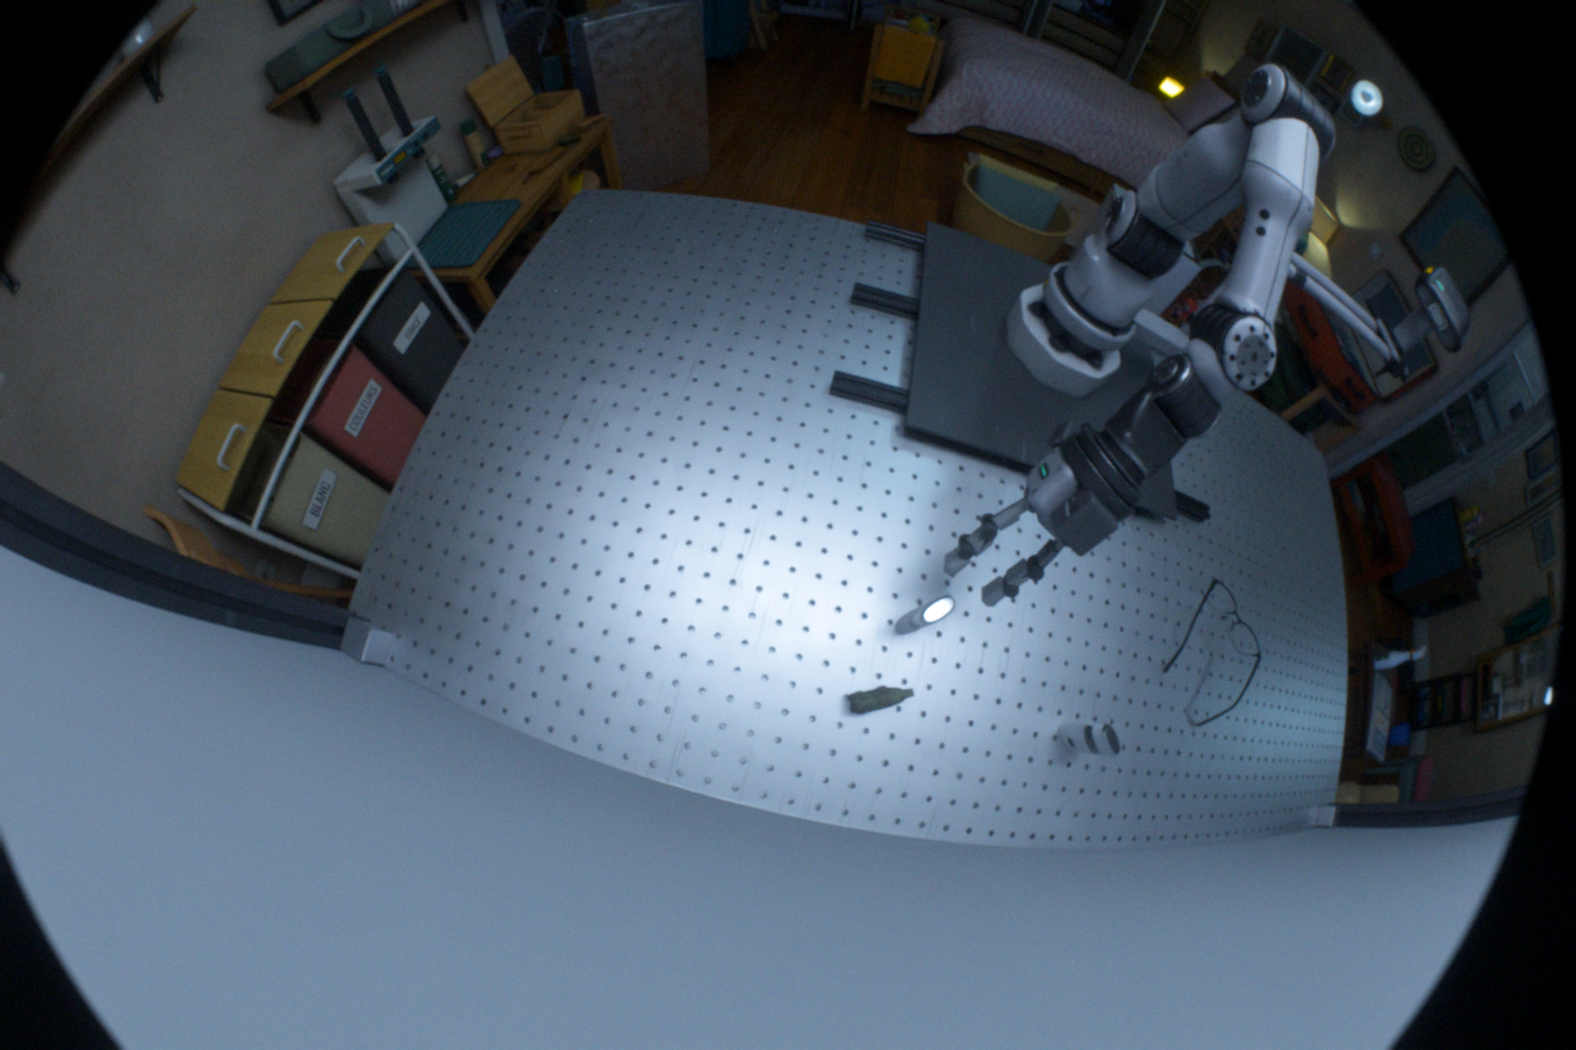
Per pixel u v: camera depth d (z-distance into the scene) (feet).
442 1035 0.184
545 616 1.428
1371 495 4.684
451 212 3.497
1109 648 1.427
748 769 1.316
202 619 0.690
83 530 0.302
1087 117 4.924
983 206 4.429
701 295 1.803
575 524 1.515
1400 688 2.866
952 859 1.055
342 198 2.393
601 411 1.637
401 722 0.906
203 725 0.361
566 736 1.326
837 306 1.801
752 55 7.604
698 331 1.746
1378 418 2.848
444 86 2.781
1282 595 1.492
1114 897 0.739
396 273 2.616
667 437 1.610
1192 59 4.784
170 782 0.216
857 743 1.342
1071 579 1.497
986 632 1.441
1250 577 1.515
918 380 1.600
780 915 0.605
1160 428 0.777
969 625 1.447
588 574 1.469
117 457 1.230
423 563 1.464
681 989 0.364
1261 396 5.152
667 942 0.456
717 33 6.376
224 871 0.186
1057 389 1.613
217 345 1.918
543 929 0.399
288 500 2.338
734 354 1.716
